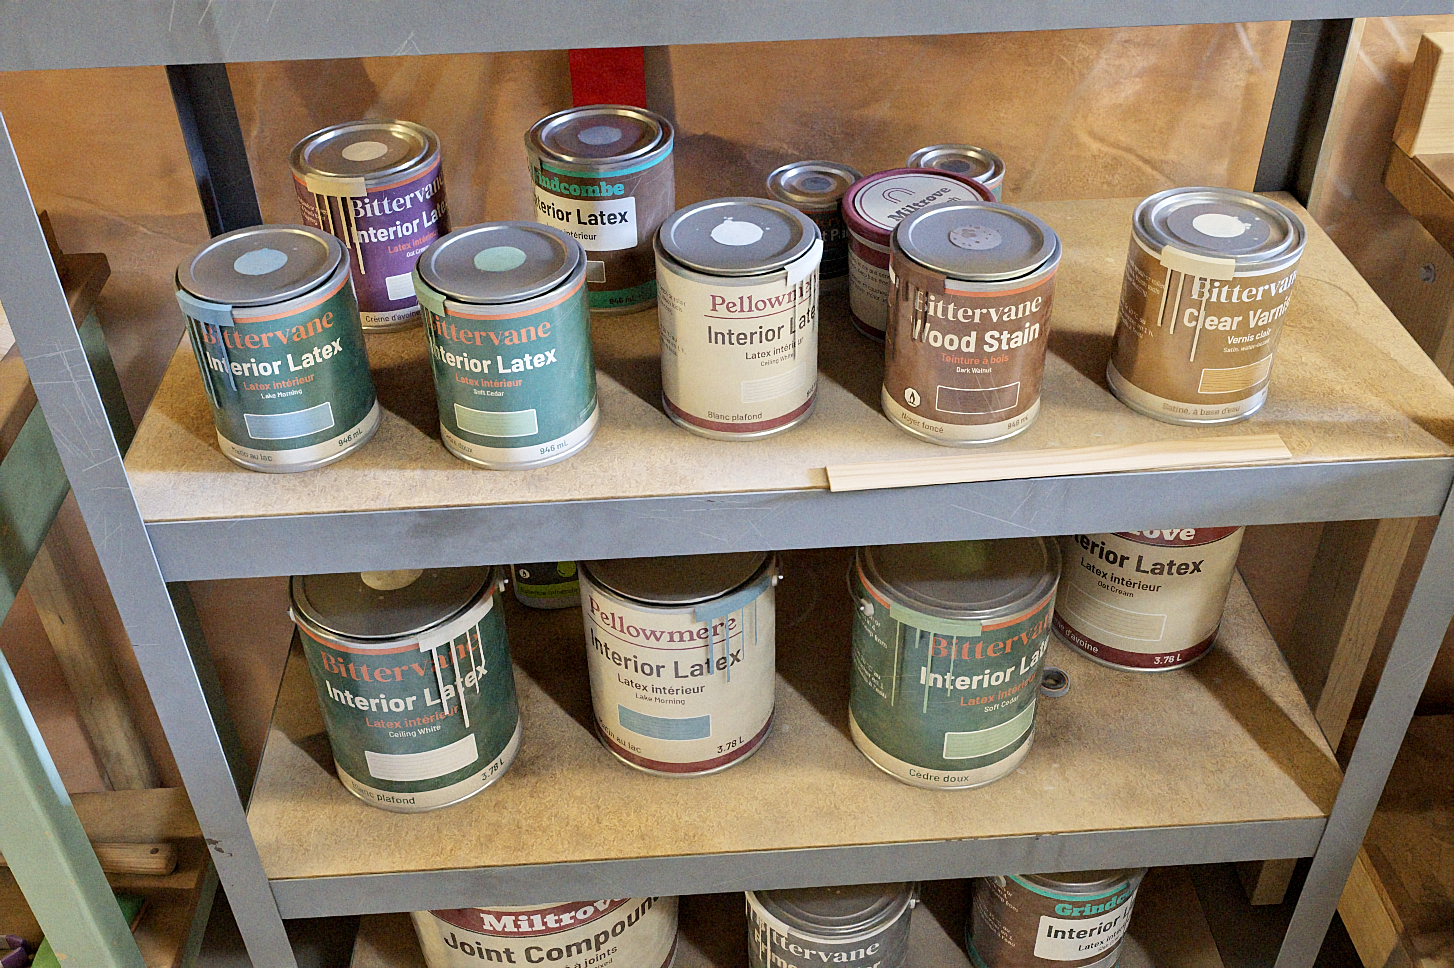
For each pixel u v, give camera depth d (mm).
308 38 713
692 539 926
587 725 1234
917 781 1169
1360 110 1238
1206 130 1232
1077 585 1256
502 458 921
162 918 1394
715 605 1069
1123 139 1239
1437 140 1176
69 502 1431
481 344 868
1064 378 1000
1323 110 1159
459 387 896
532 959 1294
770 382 924
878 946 1310
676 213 933
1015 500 922
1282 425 950
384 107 1177
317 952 1638
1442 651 1647
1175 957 1475
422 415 978
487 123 1182
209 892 1464
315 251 905
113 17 701
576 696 1262
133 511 883
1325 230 1312
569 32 718
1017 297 872
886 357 949
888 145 1211
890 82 1176
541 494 906
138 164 1190
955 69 1172
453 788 1155
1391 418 954
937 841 1132
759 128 1193
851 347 1037
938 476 908
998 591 1080
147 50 711
